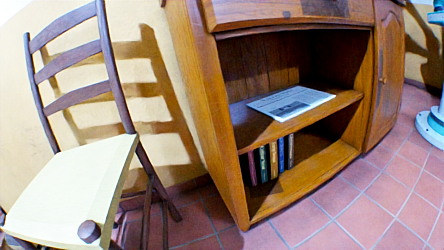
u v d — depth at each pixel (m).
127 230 0.634
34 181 0.296
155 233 0.617
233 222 0.624
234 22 0.267
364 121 0.584
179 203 0.763
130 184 0.708
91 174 0.303
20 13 0.290
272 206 0.541
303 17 0.304
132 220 0.688
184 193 0.819
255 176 0.627
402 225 0.339
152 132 0.669
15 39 0.320
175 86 0.642
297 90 0.699
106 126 0.595
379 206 0.465
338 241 0.426
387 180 0.547
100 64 0.517
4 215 0.156
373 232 0.388
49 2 0.345
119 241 0.577
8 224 0.146
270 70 0.722
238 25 0.274
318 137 0.823
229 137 0.364
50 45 0.411
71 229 0.174
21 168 0.471
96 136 0.591
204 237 0.581
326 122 0.823
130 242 0.575
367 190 0.557
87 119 0.558
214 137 0.377
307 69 0.790
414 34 1.054
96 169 0.319
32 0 0.300
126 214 0.724
